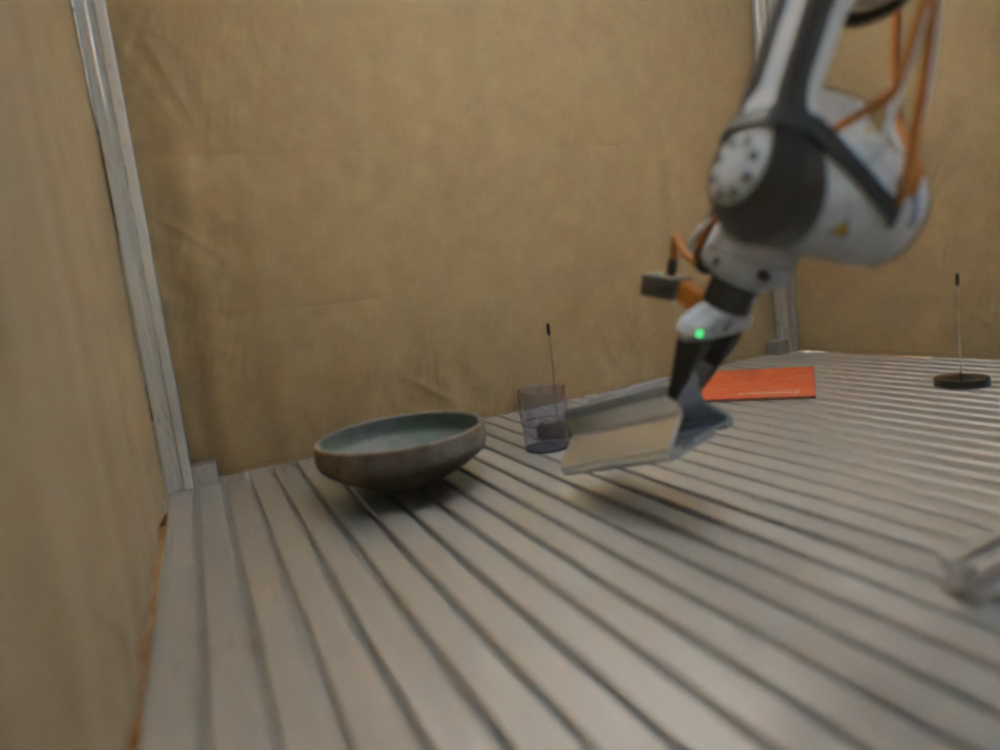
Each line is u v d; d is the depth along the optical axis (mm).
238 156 1123
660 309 1554
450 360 1320
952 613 480
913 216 509
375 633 547
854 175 477
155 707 480
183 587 687
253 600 636
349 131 1209
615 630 510
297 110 1164
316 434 1209
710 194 521
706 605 536
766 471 825
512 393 1391
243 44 1121
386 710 443
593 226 1458
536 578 628
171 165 1080
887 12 524
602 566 619
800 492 746
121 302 904
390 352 1266
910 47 472
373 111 1229
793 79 475
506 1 1339
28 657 280
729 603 525
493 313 1362
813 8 478
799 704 405
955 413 983
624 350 1519
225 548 787
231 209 1124
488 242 1349
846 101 552
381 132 1237
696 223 1590
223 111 1110
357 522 823
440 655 511
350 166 1212
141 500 755
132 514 654
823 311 1641
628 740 387
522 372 1395
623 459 729
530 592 586
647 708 413
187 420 1112
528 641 507
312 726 436
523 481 919
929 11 477
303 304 1188
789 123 465
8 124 415
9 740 238
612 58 1459
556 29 1390
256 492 1023
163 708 477
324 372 1211
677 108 1549
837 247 514
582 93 1431
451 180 1303
